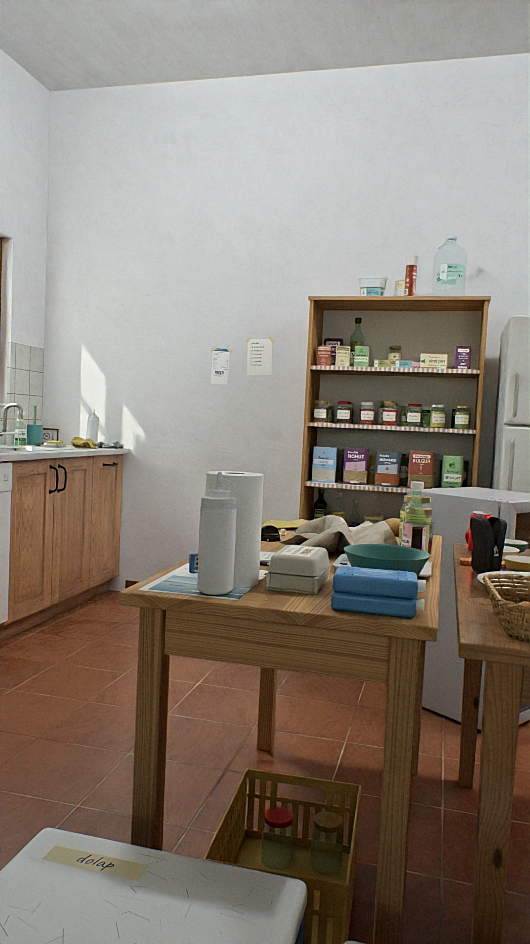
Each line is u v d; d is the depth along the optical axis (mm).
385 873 1261
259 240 4082
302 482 3750
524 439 3093
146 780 1370
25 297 4240
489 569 1712
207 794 2060
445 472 3605
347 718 2644
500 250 3759
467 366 3549
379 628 1211
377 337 3921
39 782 2085
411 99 3833
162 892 1075
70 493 3760
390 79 3855
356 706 2762
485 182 3760
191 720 2562
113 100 4262
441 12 3356
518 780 2233
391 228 3893
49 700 2683
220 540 1317
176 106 4166
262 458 4144
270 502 4145
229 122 4091
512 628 1215
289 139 4009
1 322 4135
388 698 1244
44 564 3554
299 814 1978
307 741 2436
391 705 1243
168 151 4192
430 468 3632
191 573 1516
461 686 2619
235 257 4123
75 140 4338
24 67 4078
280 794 2079
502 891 1236
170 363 4257
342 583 1253
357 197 3931
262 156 4053
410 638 1200
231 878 1116
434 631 1188
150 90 4201
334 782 1790
